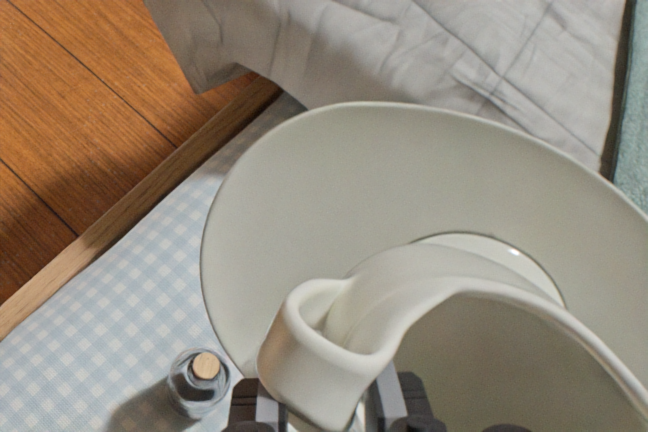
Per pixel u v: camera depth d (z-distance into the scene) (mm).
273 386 181
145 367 579
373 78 500
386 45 485
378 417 165
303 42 526
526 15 479
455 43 473
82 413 571
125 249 624
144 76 1236
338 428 176
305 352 175
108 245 778
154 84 1230
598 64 467
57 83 1249
